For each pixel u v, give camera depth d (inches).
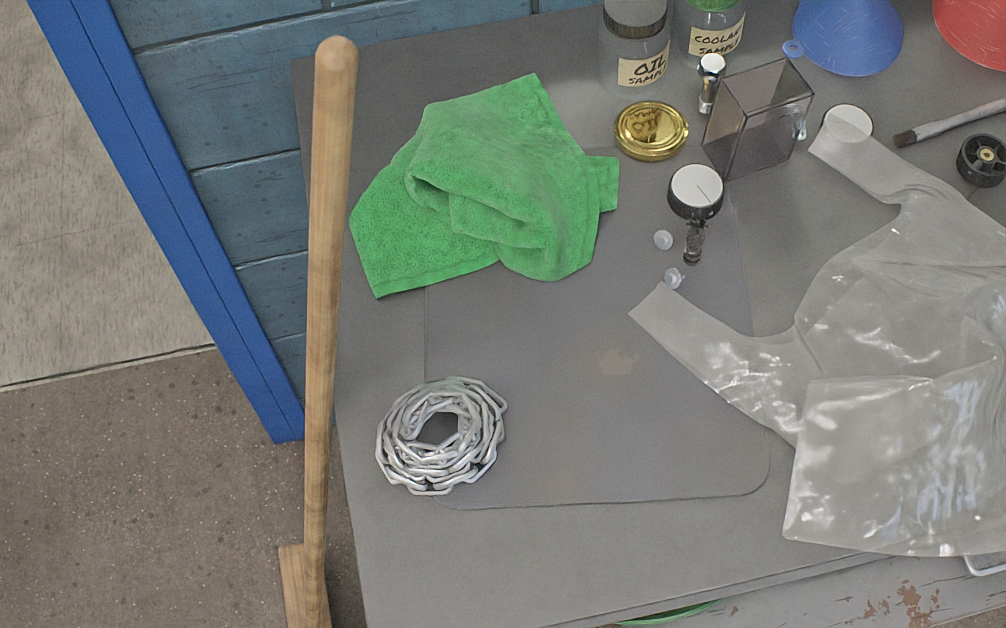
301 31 43.51
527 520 35.64
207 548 70.98
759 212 40.81
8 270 81.05
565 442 36.66
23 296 79.97
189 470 73.49
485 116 41.79
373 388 37.87
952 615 59.30
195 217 51.43
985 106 42.49
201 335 78.17
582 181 40.32
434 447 35.07
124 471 73.50
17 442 74.55
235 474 73.32
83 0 38.79
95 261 81.21
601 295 39.14
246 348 62.68
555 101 43.33
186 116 46.15
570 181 40.21
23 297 79.93
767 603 60.00
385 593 34.61
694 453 36.38
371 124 43.01
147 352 77.62
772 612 59.76
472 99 43.01
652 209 40.74
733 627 59.44
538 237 37.58
